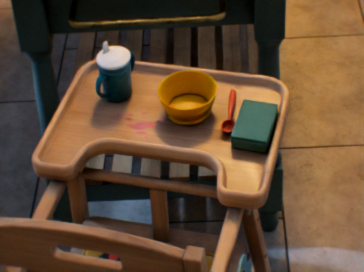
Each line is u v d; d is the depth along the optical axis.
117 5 2.152
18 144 2.962
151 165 2.522
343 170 2.768
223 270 1.497
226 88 1.846
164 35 3.017
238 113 1.735
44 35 2.173
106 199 2.533
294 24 3.400
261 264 1.835
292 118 2.976
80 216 1.880
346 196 2.681
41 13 2.135
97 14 2.168
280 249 2.536
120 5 2.152
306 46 3.285
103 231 1.314
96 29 2.194
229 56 2.900
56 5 2.154
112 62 1.778
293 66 3.196
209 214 2.660
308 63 3.204
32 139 2.977
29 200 2.755
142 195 2.522
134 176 1.748
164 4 2.150
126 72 1.797
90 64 1.917
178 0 2.143
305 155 2.831
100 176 1.763
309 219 2.618
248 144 1.681
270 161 1.643
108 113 1.808
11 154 2.926
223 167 1.643
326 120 2.957
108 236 1.307
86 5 2.153
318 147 2.859
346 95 3.051
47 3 2.151
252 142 1.677
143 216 2.670
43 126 2.358
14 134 3.003
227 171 1.654
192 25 2.185
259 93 1.826
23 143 2.965
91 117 1.801
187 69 1.880
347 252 2.512
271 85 1.837
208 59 2.895
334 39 3.307
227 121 1.747
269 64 2.231
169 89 1.810
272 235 2.579
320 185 2.724
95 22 2.050
